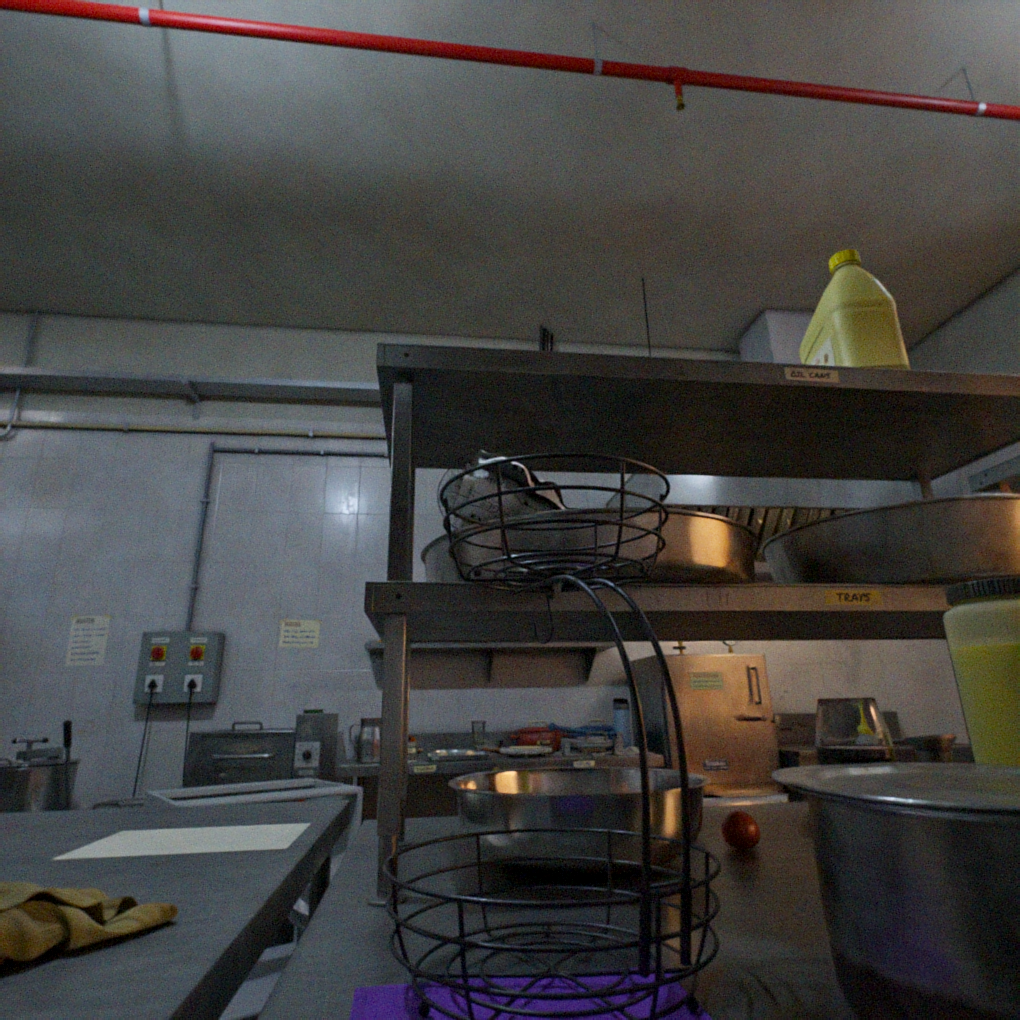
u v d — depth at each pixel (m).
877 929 0.419
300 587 3.608
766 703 3.158
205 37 2.334
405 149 2.816
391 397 1.033
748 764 3.056
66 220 3.179
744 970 0.541
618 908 0.715
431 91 2.555
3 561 3.451
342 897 0.779
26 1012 0.401
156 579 3.523
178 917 0.583
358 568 3.683
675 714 0.467
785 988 0.506
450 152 2.836
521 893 0.781
